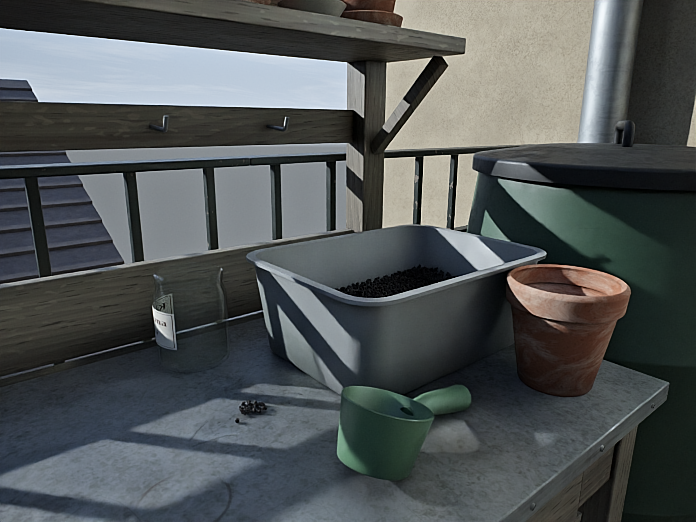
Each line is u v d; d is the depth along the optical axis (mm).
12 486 394
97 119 569
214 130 658
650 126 1088
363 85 771
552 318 493
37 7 415
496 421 485
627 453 576
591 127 1075
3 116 514
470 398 495
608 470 562
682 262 618
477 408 506
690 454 671
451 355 559
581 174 636
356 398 434
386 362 489
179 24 484
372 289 688
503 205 741
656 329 634
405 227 774
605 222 638
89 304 602
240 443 449
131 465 419
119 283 620
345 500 382
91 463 421
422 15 1501
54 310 579
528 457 433
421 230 779
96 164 623
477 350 592
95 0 398
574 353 505
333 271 695
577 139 1211
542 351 518
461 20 1403
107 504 377
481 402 517
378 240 742
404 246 778
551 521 482
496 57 1339
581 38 1167
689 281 621
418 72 1547
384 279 737
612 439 480
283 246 645
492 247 689
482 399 523
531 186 697
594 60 1050
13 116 520
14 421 479
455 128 1476
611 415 496
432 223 1601
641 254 627
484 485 399
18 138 526
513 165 706
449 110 1482
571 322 487
